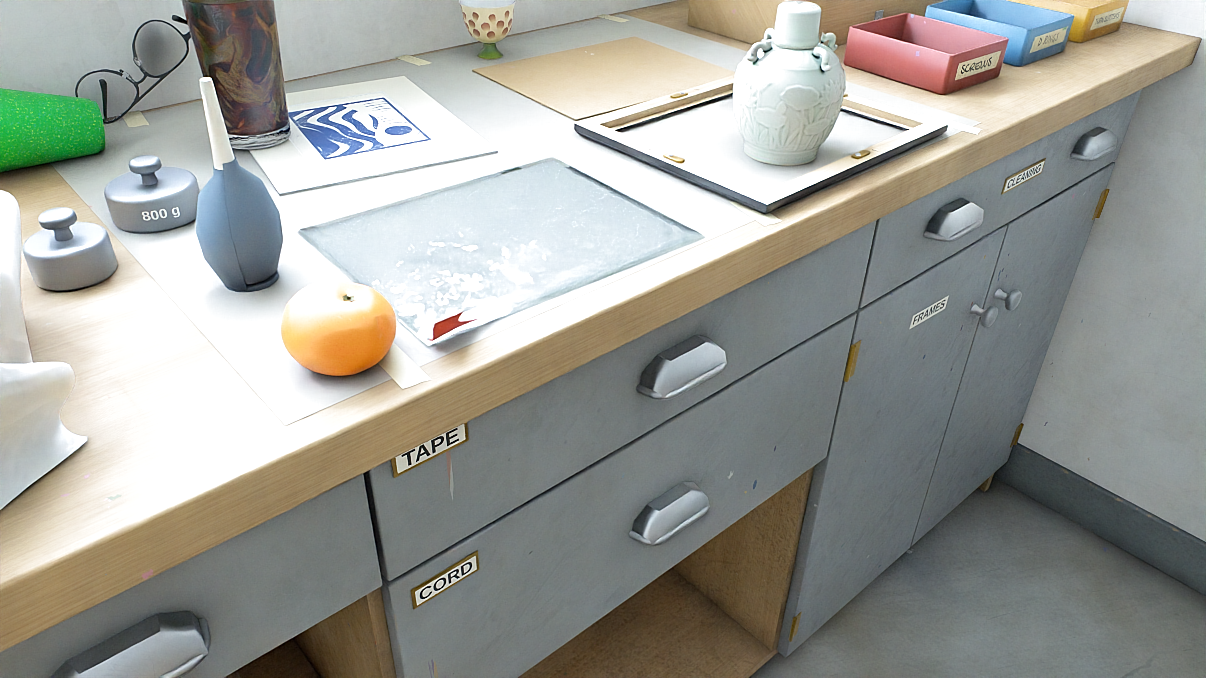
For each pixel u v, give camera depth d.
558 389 0.693
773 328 0.879
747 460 0.966
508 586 0.763
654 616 1.388
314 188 0.789
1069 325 1.590
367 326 0.539
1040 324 1.476
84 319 0.608
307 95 0.986
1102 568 1.617
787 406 0.974
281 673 0.937
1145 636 1.494
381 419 0.533
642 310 0.661
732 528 1.302
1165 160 1.378
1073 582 1.588
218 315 0.615
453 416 0.574
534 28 1.248
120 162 0.830
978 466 1.595
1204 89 1.306
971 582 1.583
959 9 1.263
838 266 0.914
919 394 1.235
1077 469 1.680
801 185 0.787
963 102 1.023
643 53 1.149
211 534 0.486
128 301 0.629
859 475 1.214
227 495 0.482
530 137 0.904
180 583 0.530
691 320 0.776
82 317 0.610
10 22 0.839
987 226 1.138
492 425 0.659
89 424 0.517
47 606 0.438
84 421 0.519
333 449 0.518
